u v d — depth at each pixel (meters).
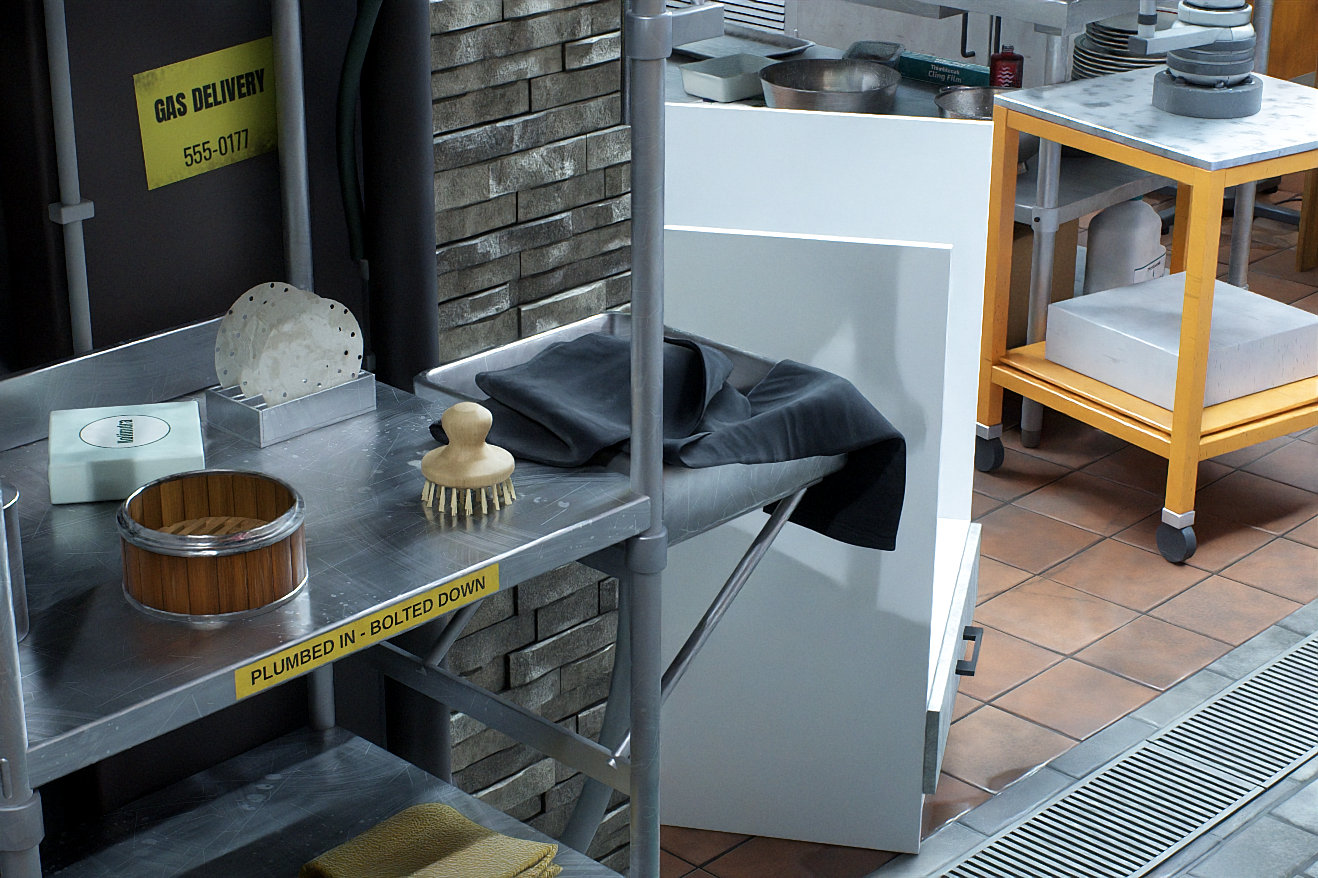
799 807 3.167
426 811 2.112
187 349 2.076
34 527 1.829
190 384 2.088
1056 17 4.122
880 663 3.066
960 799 3.289
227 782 2.211
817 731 3.120
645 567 1.912
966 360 3.513
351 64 2.100
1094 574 3.955
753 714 3.131
